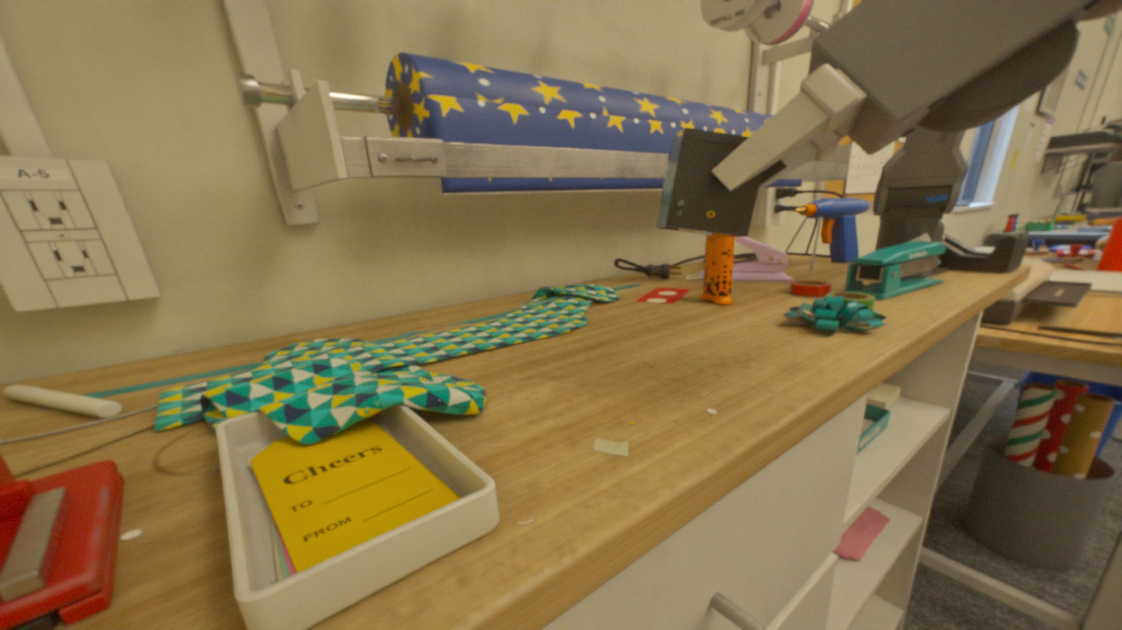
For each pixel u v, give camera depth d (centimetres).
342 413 21.5
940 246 53.5
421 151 31.1
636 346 36.1
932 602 101.0
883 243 61.8
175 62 35.9
